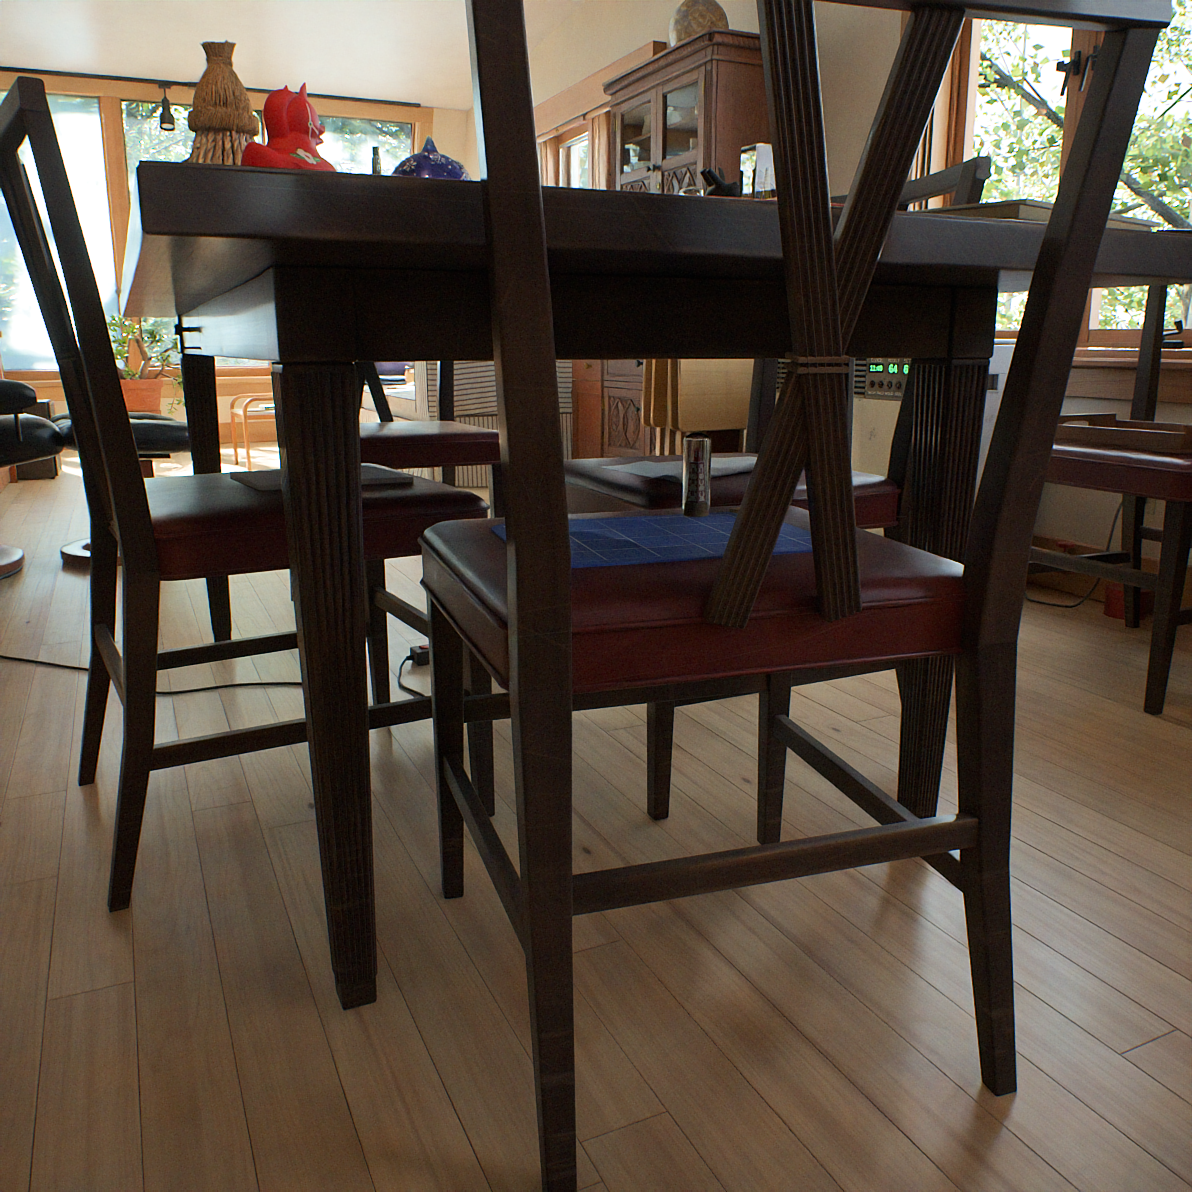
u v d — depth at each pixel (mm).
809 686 1958
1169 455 1752
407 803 1459
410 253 719
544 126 5325
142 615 1125
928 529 1199
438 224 657
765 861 808
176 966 1072
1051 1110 866
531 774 737
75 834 1363
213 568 1154
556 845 750
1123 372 2466
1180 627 2361
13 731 1728
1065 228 744
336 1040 958
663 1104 878
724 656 797
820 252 673
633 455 4026
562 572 710
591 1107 874
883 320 1087
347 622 906
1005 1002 882
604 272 914
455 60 5650
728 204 743
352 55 5509
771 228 763
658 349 980
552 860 750
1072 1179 793
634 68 3717
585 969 1070
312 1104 876
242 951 1100
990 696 849
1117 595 2424
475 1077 910
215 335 1380
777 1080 906
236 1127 849
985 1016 885
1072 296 762
